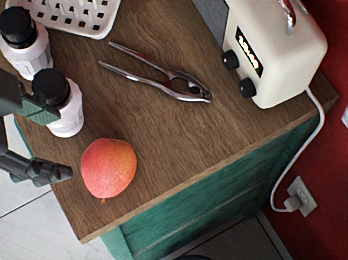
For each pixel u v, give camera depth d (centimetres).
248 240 163.8
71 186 80.5
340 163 97.0
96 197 80.0
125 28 89.0
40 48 78.6
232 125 83.7
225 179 103.5
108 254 162.2
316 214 120.1
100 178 74.5
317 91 85.7
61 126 76.7
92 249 162.6
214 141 82.9
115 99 85.0
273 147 101.3
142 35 88.6
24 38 75.3
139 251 121.0
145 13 89.9
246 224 165.3
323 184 108.5
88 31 88.1
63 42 88.1
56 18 89.4
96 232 79.4
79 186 80.5
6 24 74.3
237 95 85.3
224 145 82.7
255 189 132.6
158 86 84.8
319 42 71.3
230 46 80.9
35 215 165.7
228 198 123.5
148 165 81.6
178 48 87.9
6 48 78.4
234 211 146.0
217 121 83.9
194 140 82.9
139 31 88.8
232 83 86.0
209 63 87.1
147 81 85.0
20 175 55.3
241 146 82.7
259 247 163.2
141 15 89.7
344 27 75.4
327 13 77.5
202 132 83.3
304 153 109.6
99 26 89.0
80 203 79.7
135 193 80.2
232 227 165.0
